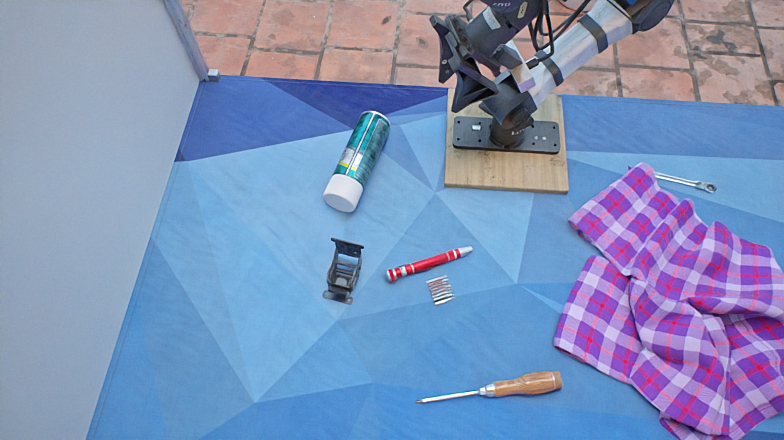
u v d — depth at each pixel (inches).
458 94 33.28
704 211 40.38
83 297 32.13
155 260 38.73
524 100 37.12
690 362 33.66
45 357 29.14
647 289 35.33
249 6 90.01
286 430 33.46
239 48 85.69
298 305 37.15
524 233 39.60
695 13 88.84
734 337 35.65
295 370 35.13
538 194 41.11
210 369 35.18
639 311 35.22
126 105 35.38
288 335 36.19
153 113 38.93
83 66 30.75
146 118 38.00
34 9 26.70
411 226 39.90
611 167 42.20
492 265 38.45
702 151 42.85
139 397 34.39
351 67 83.78
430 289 37.46
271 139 43.55
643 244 38.73
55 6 28.16
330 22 88.35
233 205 40.77
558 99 44.63
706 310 35.08
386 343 35.92
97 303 33.58
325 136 43.66
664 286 37.49
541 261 38.58
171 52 41.02
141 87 37.08
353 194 38.92
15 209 26.31
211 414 33.90
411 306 37.09
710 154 42.72
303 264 38.55
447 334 36.18
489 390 33.75
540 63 37.31
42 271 28.48
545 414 33.83
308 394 34.44
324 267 38.43
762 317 35.32
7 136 25.51
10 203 25.96
